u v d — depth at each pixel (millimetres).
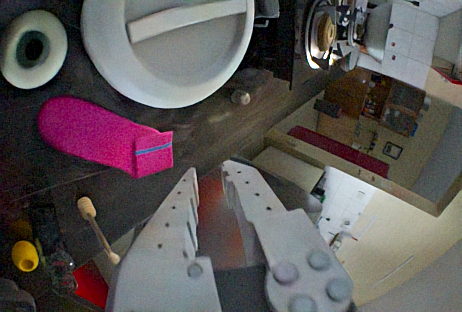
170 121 298
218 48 195
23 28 66
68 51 143
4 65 65
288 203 883
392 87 3087
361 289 2650
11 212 127
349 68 965
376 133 3919
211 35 181
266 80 466
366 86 3325
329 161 2179
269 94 503
